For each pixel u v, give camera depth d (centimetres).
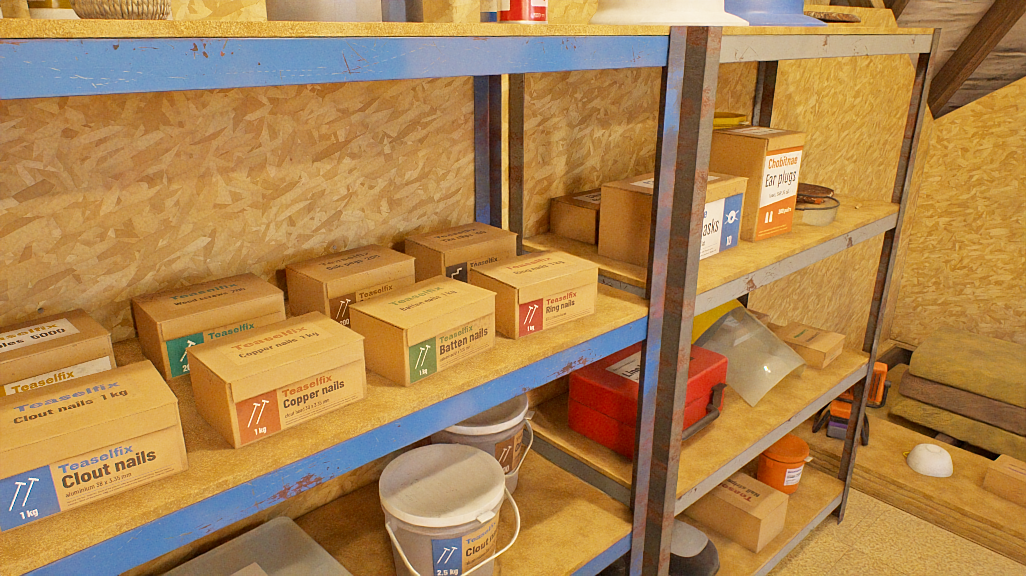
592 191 145.6
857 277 267.7
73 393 63.4
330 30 59.8
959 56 259.9
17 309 84.2
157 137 89.8
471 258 108.3
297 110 101.4
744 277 121.4
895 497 202.6
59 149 82.9
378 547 111.9
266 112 98.4
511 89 126.4
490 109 124.0
